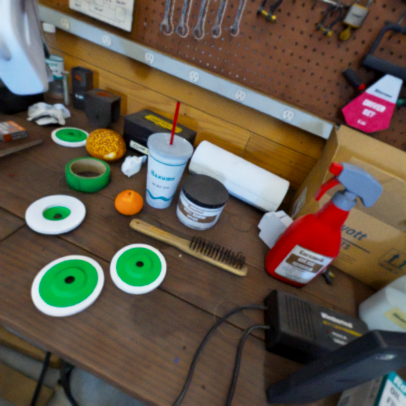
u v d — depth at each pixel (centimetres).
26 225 42.6
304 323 37.5
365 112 60.4
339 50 59.3
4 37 20.7
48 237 42.0
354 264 55.7
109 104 72.3
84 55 82.4
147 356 32.6
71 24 75.2
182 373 32.3
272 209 62.2
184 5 62.9
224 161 64.0
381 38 53.0
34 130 65.8
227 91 70.8
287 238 44.8
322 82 64.0
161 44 72.2
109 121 75.7
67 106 82.6
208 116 79.7
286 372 36.3
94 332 33.0
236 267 46.9
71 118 76.9
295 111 67.6
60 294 34.3
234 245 54.3
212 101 76.6
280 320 36.8
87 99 72.7
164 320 37.0
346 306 50.0
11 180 49.6
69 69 87.2
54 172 55.2
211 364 34.2
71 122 75.0
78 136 67.4
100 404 95.0
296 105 69.1
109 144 61.2
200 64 71.7
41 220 42.6
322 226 40.5
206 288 43.5
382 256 51.8
